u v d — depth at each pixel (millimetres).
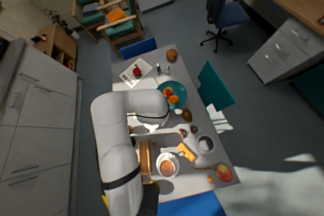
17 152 912
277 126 1199
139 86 867
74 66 2114
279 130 1182
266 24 1650
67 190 1183
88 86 1932
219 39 1795
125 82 908
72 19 2421
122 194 191
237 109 1339
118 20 1498
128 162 200
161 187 592
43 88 1232
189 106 732
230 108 1358
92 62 2154
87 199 1268
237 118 1301
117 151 205
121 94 258
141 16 2436
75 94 1699
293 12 873
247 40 1689
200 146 612
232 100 644
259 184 1049
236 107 1350
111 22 1607
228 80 1501
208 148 601
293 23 921
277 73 1166
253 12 1780
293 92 1297
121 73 954
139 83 878
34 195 930
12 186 832
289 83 1337
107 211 1189
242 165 1127
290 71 1121
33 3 2037
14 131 937
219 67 1601
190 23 2064
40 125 1128
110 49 2203
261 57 1282
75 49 2271
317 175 1001
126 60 1003
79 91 1877
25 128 1007
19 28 1684
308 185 987
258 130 1217
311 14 823
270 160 1101
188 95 763
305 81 1150
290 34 962
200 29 1958
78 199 1285
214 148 605
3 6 1570
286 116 1218
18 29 1666
